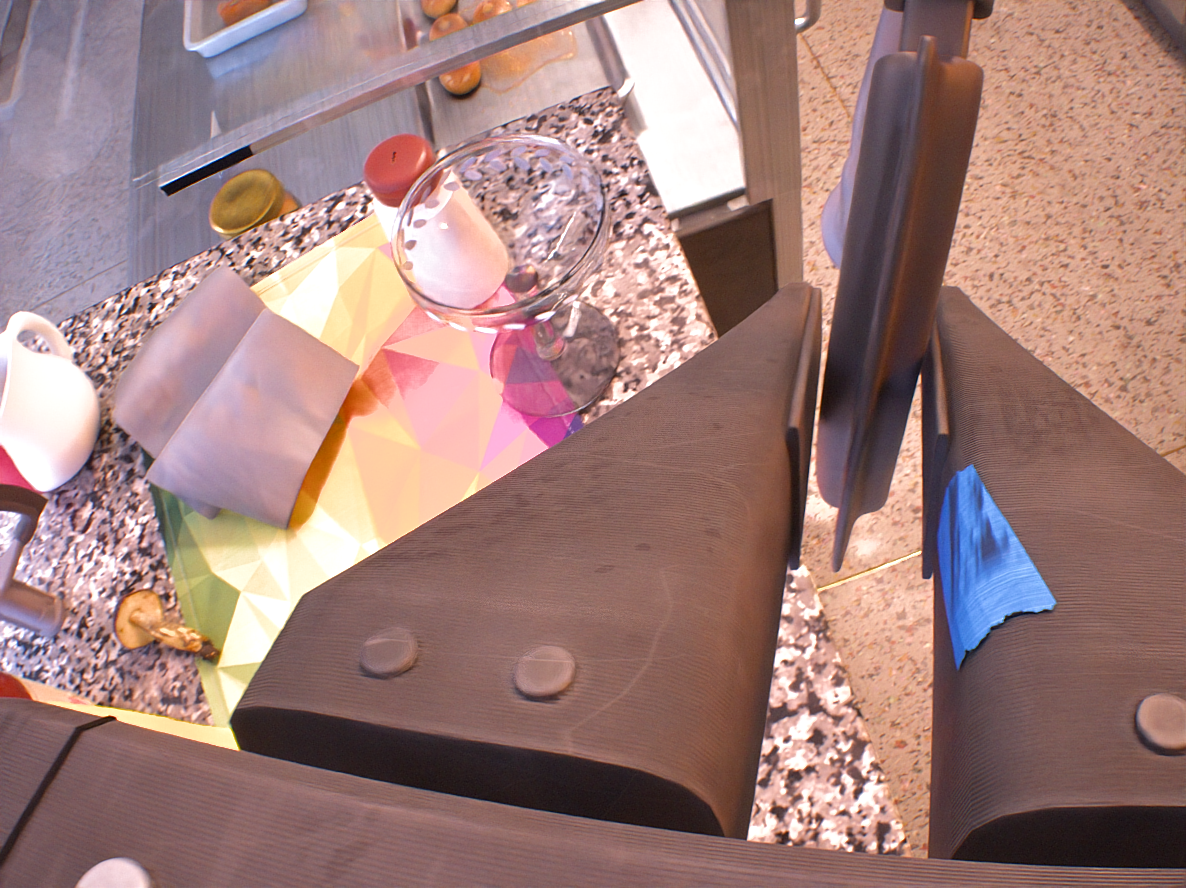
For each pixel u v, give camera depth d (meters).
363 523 0.511
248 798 0.052
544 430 0.512
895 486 1.441
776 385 0.097
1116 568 0.066
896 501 1.432
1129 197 1.554
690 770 0.059
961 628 0.068
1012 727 0.057
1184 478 0.075
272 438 0.499
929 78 0.075
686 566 0.072
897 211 0.081
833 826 0.410
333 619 0.071
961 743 0.061
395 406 0.535
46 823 0.051
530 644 0.066
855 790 0.414
